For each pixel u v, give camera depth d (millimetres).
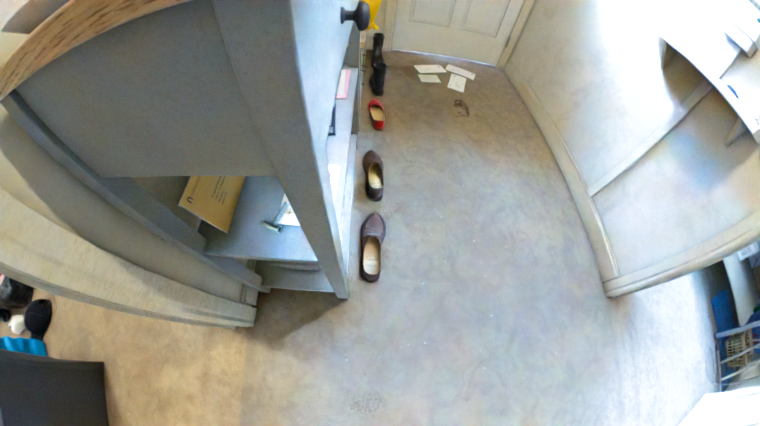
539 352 675
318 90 151
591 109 881
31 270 103
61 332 506
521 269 827
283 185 183
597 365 636
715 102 292
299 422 548
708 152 354
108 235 223
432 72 1469
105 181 180
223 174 181
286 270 687
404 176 1001
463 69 1547
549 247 881
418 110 1234
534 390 610
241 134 143
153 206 261
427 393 614
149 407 484
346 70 688
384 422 567
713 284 798
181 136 139
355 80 668
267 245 403
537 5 1109
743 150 221
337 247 333
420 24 1406
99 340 546
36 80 64
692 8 246
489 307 753
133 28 69
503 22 1310
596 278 818
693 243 420
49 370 279
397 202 935
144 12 53
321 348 664
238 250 394
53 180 138
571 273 827
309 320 703
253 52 88
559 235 913
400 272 801
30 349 356
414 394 612
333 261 366
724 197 306
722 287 782
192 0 67
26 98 69
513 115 1314
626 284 680
